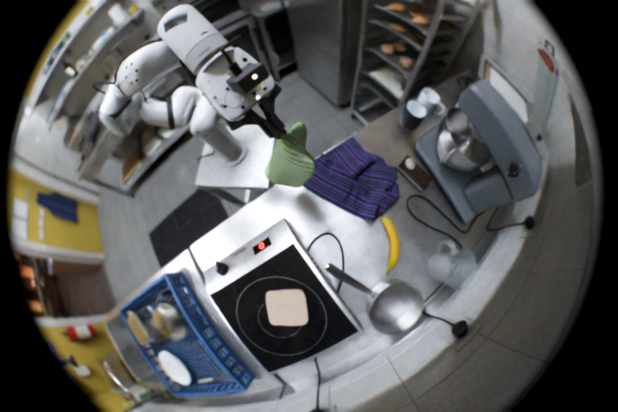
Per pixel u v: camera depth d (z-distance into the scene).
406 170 0.571
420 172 0.565
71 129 0.677
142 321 0.467
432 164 0.572
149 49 0.173
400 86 1.035
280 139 0.331
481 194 0.444
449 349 0.247
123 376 0.500
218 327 0.541
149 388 0.395
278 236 0.533
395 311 0.498
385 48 0.834
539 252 0.194
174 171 1.727
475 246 0.514
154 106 0.453
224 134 0.653
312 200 0.619
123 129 0.366
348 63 1.149
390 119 0.667
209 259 0.600
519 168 0.257
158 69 0.208
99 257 1.462
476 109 0.318
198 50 0.195
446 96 0.680
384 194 0.565
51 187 0.794
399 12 0.572
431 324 0.390
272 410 0.318
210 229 1.527
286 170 0.398
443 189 0.567
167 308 0.480
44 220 0.587
